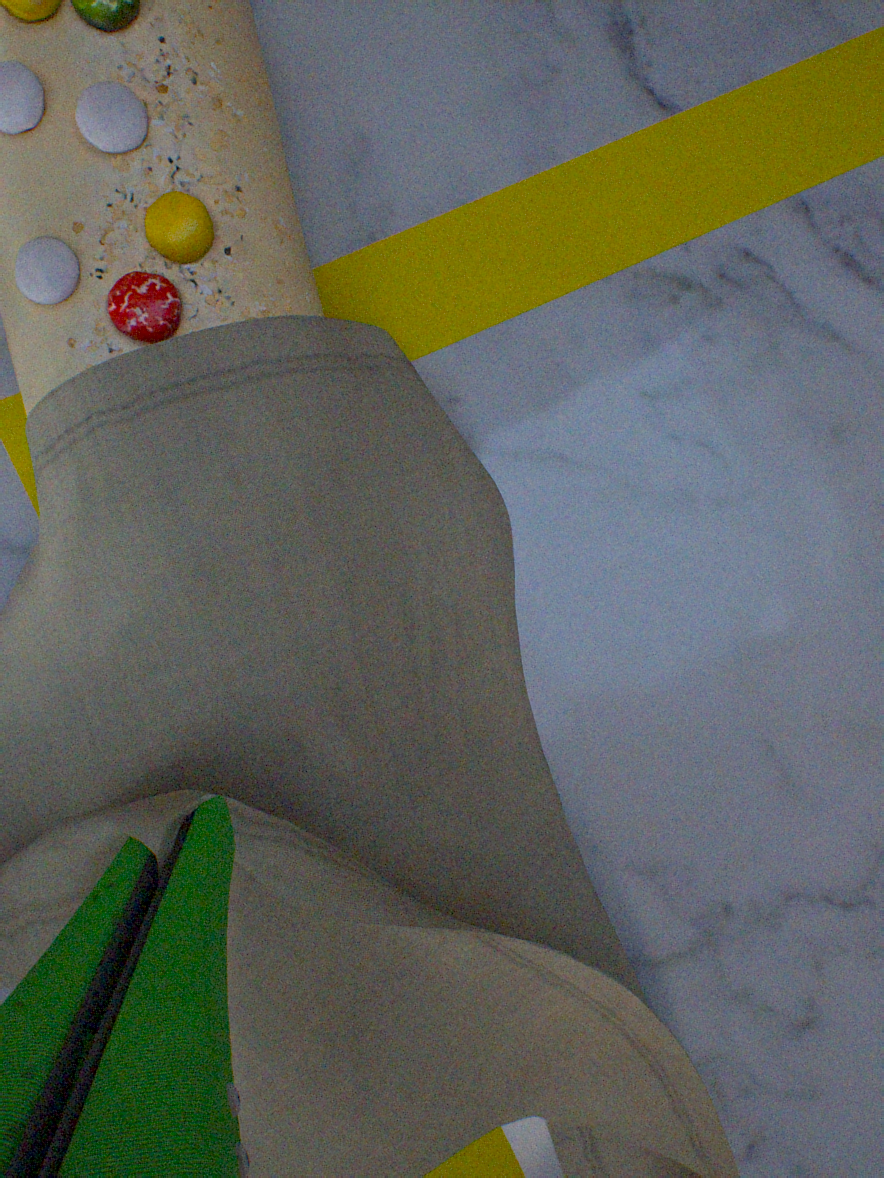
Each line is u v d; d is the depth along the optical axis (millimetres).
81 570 162
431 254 230
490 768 209
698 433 237
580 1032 190
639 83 233
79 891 122
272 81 226
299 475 168
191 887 95
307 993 146
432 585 196
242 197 168
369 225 229
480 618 206
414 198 229
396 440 192
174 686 157
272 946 140
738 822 239
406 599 189
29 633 198
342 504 175
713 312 236
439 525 198
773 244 237
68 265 158
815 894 242
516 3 231
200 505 157
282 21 226
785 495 239
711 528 237
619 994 173
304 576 165
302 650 161
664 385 236
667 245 235
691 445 236
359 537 178
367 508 181
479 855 196
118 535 156
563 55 232
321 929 144
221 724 157
